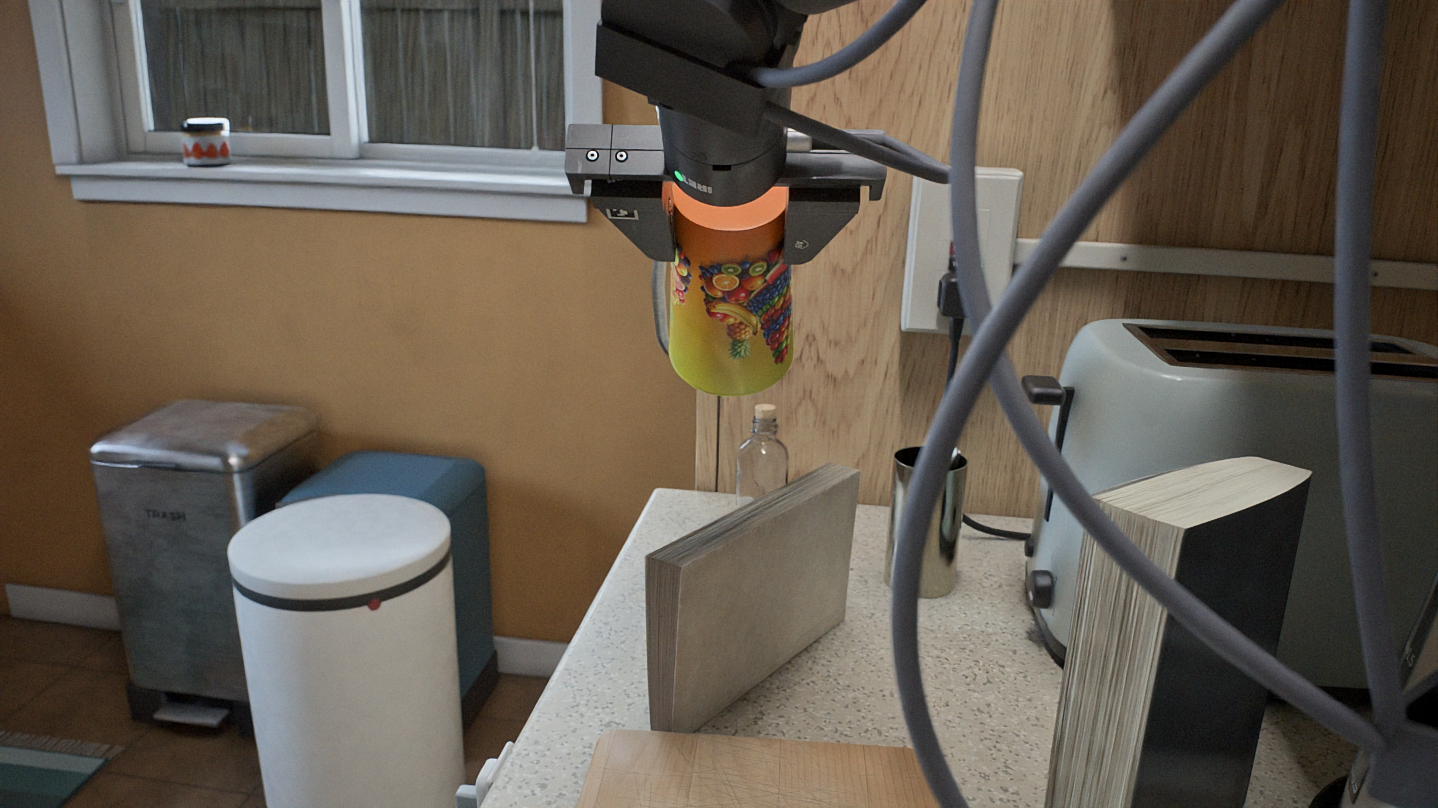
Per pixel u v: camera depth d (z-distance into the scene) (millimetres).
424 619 1475
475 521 1990
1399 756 216
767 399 844
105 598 2316
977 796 512
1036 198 768
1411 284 741
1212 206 754
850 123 768
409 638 1458
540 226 1928
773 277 574
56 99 1951
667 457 2044
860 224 790
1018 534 797
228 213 1997
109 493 1852
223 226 2007
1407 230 741
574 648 629
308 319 2046
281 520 1525
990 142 760
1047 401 616
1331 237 750
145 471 1827
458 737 1622
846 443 848
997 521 834
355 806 1487
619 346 1983
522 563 2161
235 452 1816
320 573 1381
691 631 525
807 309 816
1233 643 218
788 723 564
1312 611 571
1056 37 732
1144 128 182
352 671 1420
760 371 622
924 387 824
